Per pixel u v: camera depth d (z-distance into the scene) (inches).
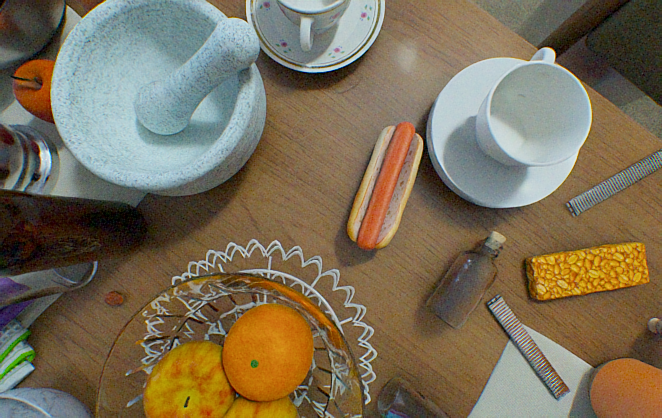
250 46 7.83
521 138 11.17
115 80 10.34
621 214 12.35
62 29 12.71
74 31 9.00
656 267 12.26
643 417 9.35
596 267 11.71
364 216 11.27
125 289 12.34
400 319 12.24
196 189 9.98
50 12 11.42
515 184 11.16
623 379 10.63
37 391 10.31
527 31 32.99
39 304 12.30
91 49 9.45
